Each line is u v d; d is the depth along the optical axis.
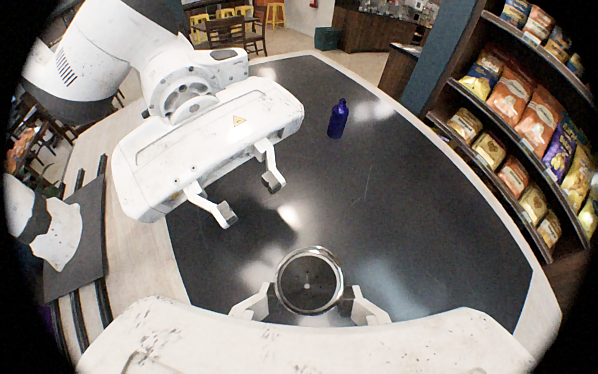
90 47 0.073
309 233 0.331
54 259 0.154
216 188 0.368
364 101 0.602
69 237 0.197
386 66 1.140
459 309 0.064
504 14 0.238
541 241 0.340
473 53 0.497
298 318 0.245
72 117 0.095
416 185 0.410
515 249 0.306
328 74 0.704
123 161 0.112
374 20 2.660
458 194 0.404
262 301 0.098
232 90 0.168
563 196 0.247
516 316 0.198
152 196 0.114
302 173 0.406
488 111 0.451
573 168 0.221
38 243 0.119
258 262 0.293
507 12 0.224
